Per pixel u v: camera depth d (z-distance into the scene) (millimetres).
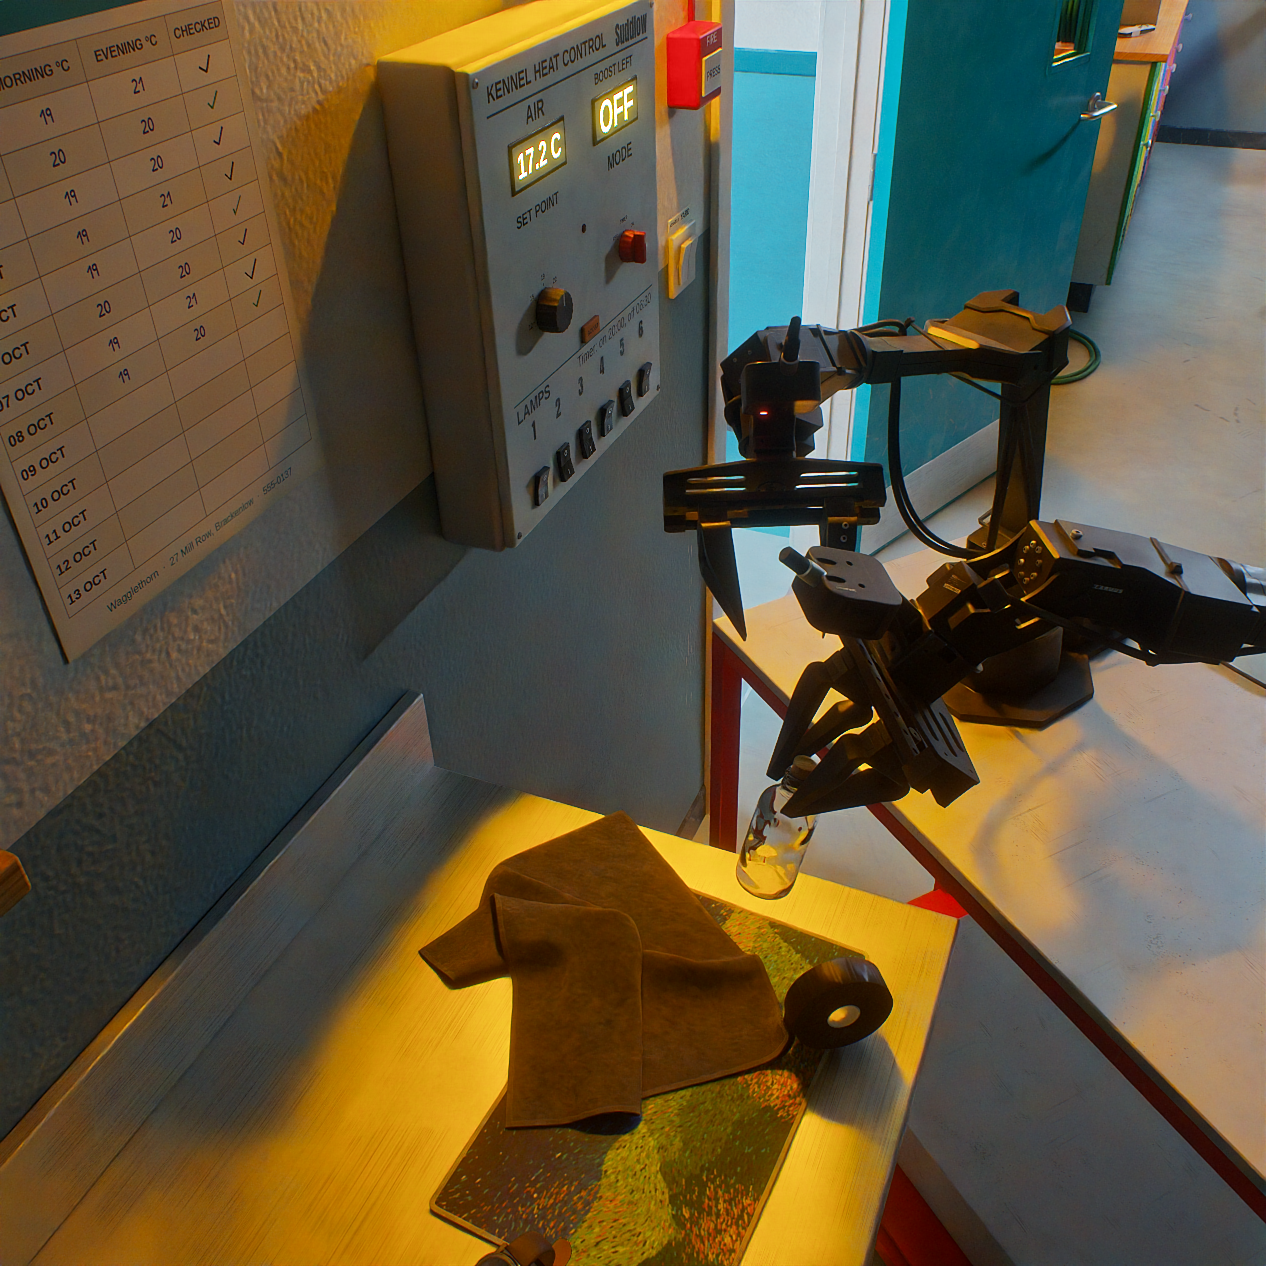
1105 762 1244
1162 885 1111
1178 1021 995
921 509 3323
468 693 1381
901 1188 1611
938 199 2758
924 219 2750
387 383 1096
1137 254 5021
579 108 1141
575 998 1037
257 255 900
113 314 787
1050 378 1068
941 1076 1631
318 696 1102
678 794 2286
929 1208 1589
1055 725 1292
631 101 1238
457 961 1079
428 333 1103
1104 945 1058
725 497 819
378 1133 957
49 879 844
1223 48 6007
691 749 2302
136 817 913
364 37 962
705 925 1108
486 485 1177
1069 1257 1434
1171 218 5371
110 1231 900
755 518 841
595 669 1739
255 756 1034
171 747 932
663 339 1705
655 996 1046
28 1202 866
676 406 1814
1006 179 2932
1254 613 648
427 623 1259
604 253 1262
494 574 1377
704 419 1949
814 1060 995
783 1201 904
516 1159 933
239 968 1045
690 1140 942
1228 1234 1451
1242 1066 960
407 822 1232
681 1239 880
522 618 1472
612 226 1266
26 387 737
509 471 1170
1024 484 1128
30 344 733
